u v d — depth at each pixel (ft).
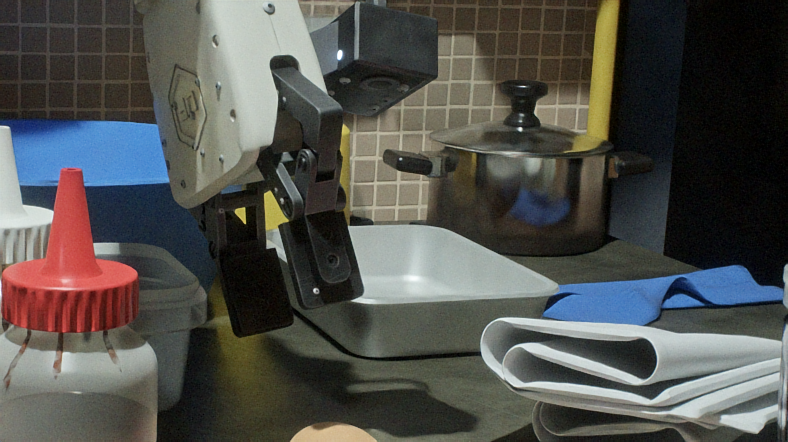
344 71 2.296
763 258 8.335
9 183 1.870
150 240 3.142
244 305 2.321
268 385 2.866
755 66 8.330
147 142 3.850
